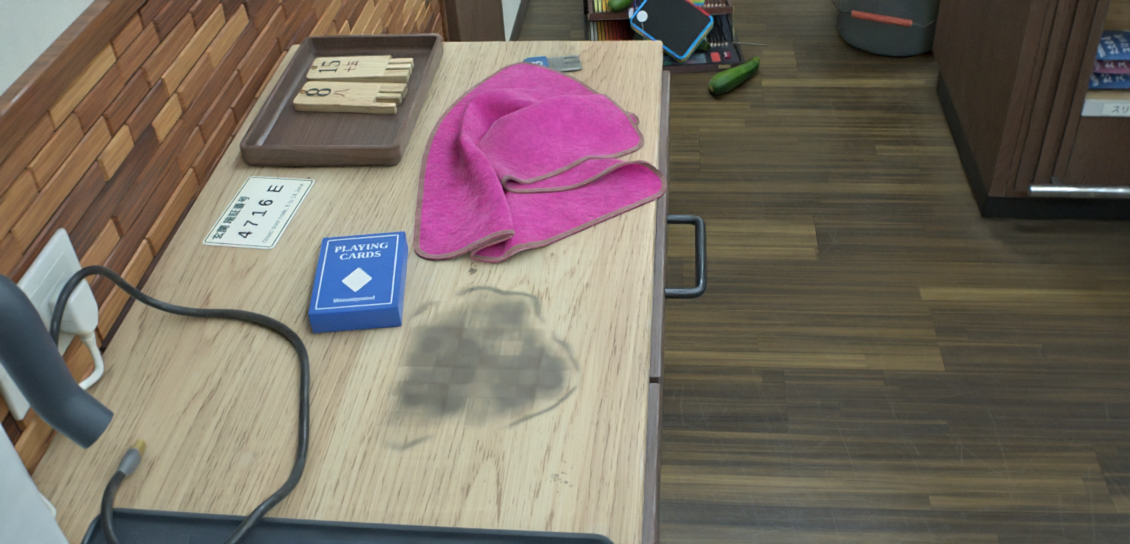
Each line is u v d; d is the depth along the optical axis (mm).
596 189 890
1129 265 2003
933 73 2607
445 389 720
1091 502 1573
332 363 747
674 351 1889
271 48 1121
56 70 711
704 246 983
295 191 918
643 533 658
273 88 1022
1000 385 1775
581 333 757
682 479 1663
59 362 448
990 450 1667
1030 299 1939
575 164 906
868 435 1709
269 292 813
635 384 715
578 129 937
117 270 817
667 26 2656
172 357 761
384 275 790
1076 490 1592
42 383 442
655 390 753
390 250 814
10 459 541
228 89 1014
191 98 933
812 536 1563
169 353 765
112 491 635
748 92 2579
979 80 2125
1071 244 2057
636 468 658
